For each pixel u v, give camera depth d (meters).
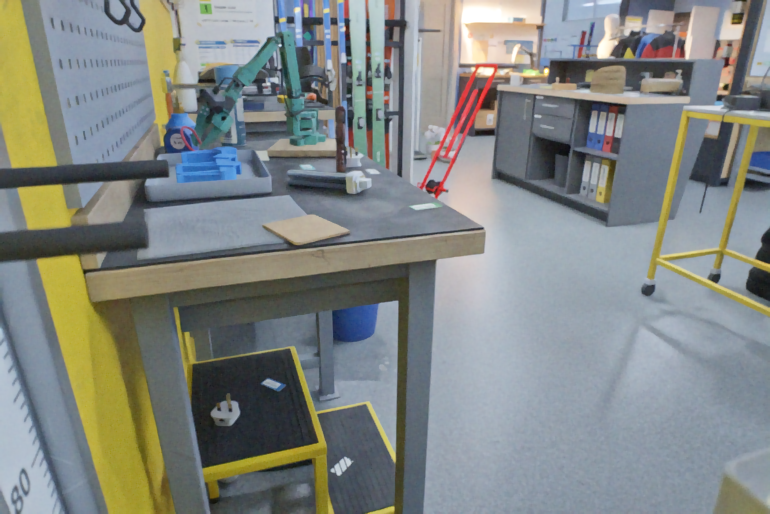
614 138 3.475
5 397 0.308
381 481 1.079
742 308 2.306
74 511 0.386
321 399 1.663
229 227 0.667
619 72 3.369
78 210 0.539
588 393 1.708
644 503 1.275
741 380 1.776
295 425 0.938
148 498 0.721
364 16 3.881
